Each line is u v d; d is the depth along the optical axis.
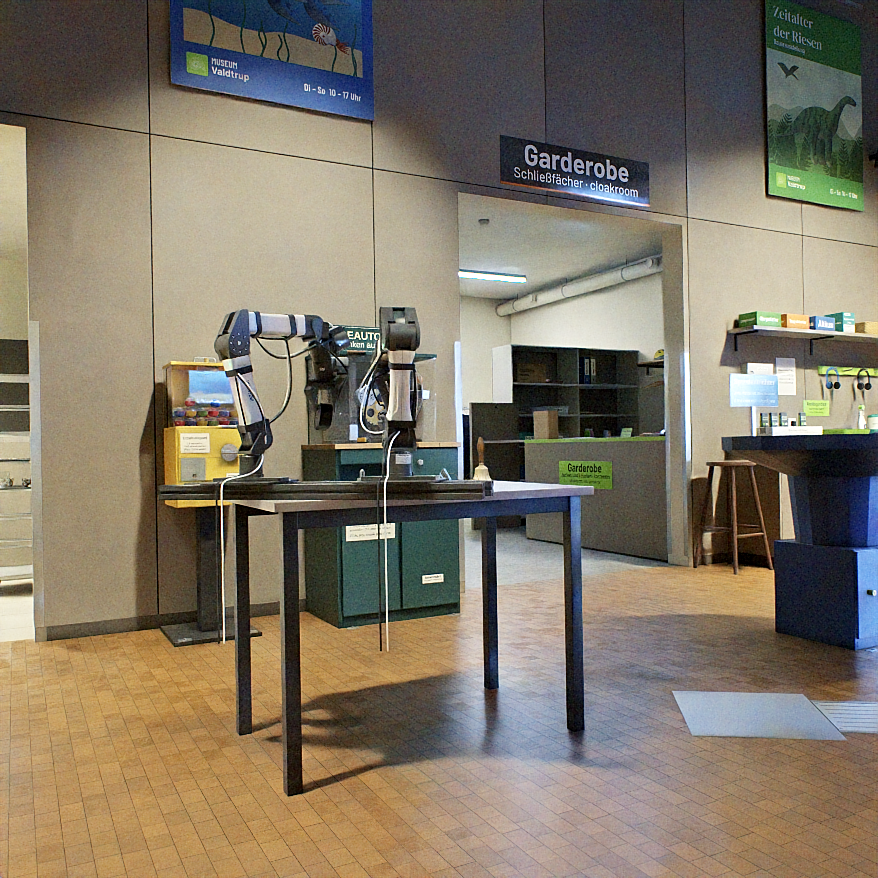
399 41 4.674
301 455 4.377
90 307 3.893
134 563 3.975
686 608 4.270
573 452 6.834
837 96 6.428
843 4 6.528
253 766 2.254
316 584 4.218
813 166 6.286
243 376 2.172
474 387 11.591
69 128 3.857
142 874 1.691
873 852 1.727
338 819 1.924
